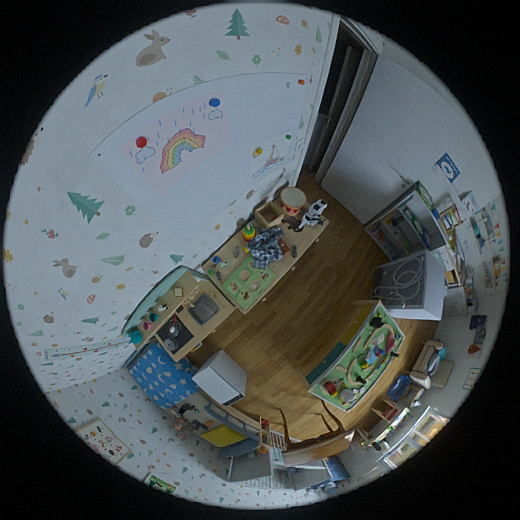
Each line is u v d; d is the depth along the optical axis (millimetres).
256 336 1424
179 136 256
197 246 768
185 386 925
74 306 222
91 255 249
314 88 339
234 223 917
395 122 482
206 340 1404
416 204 942
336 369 898
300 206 956
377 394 1036
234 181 583
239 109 295
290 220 790
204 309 1069
